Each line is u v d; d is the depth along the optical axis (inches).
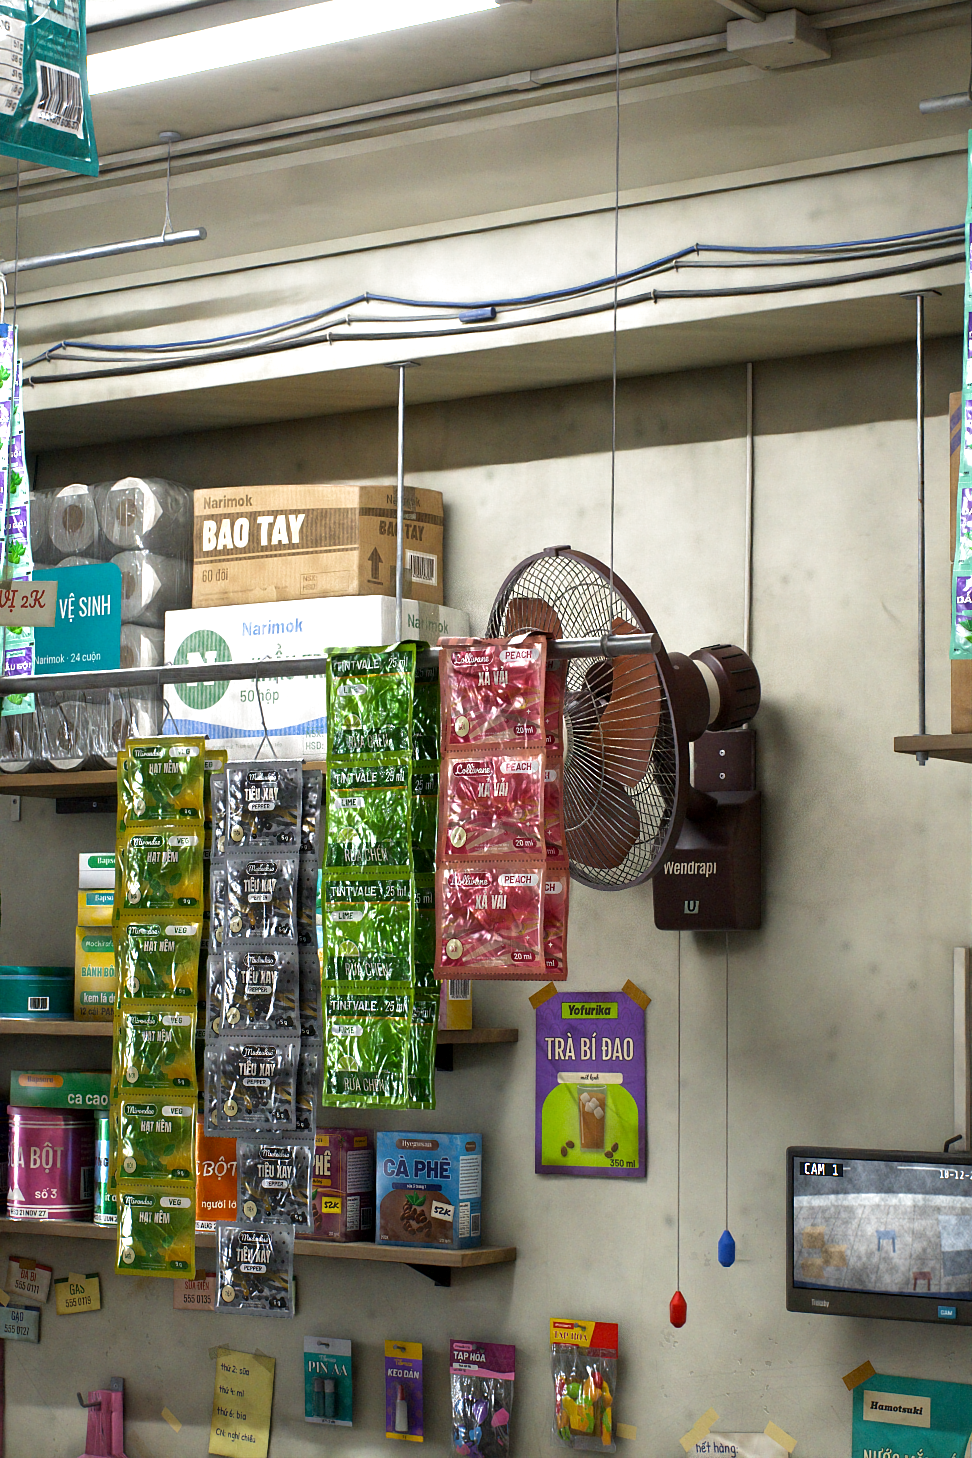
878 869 144.46
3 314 167.68
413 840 95.99
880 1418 141.95
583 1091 152.95
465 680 93.79
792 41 130.68
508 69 139.70
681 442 152.85
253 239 155.89
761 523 149.76
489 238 148.71
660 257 142.81
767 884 147.91
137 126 149.67
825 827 146.31
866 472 146.58
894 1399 141.63
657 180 142.26
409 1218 154.07
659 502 153.32
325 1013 95.99
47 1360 172.58
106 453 175.62
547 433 157.67
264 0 128.81
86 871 164.59
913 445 145.22
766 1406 145.61
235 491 158.82
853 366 147.47
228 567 158.67
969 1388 139.50
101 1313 170.51
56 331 165.22
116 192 157.95
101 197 158.60
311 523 155.60
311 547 155.53
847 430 147.37
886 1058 143.41
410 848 94.36
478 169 146.70
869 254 135.93
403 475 151.63
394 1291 158.90
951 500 133.78
